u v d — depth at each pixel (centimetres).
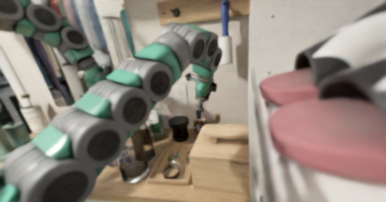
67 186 30.6
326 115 18.5
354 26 25.0
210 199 62.3
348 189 14.1
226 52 79.6
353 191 13.9
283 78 30.7
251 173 45.4
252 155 47.8
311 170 16.2
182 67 45.2
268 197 10.5
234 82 92.6
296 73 31.6
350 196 13.6
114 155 35.9
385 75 14.4
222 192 64.3
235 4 78.8
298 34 36.0
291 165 17.2
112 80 40.5
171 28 47.0
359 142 14.3
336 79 17.8
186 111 104.3
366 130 15.5
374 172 13.4
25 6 60.2
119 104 34.3
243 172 59.2
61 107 121.5
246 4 78.1
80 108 35.7
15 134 319.0
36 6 61.4
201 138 70.5
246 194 62.2
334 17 34.2
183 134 92.7
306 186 15.0
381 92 13.7
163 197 65.1
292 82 28.2
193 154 62.3
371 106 18.3
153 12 88.4
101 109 33.5
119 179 75.5
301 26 35.4
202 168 62.6
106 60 102.0
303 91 24.8
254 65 39.5
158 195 66.1
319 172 15.9
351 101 19.8
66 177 30.2
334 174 14.6
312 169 16.3
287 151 16.5
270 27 36.4
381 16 23.8
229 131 64.1
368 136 14.8
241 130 63.9
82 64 69.4
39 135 34.0
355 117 17.3
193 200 62.6
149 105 39.4
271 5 35.2
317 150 14.5
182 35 45.7
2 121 305.1
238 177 60.4
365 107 18.4
